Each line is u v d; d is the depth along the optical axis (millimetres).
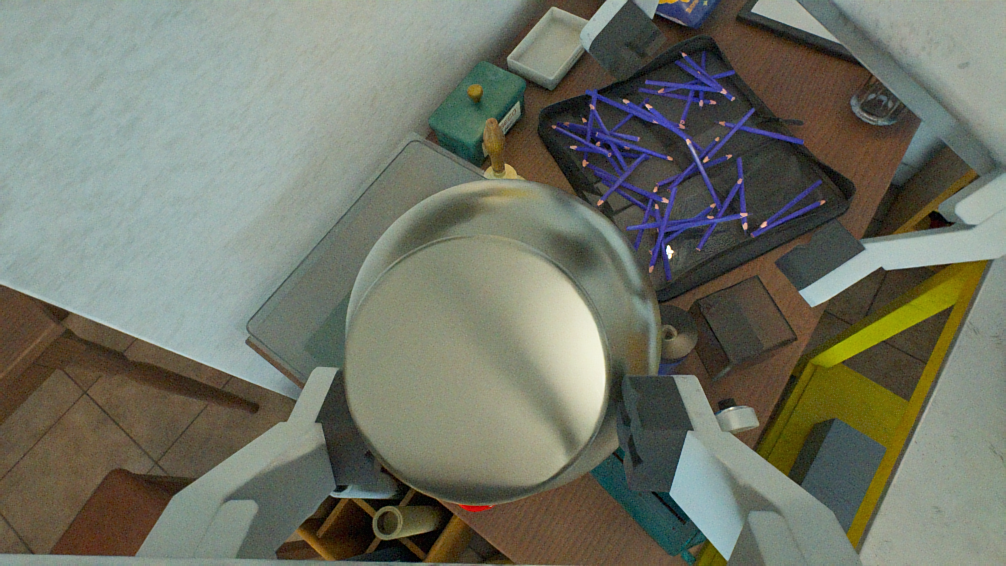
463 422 84
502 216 118
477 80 733
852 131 719
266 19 501
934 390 632
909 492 590
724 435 94
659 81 754
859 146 709
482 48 828
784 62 778
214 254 594
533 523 562
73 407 1500
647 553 541
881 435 1138
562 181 731
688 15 787
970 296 694
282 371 658
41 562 64
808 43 778
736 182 690
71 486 1409
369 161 738
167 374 1102
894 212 1433
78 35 385
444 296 84
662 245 657
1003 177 108
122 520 924
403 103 735
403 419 85
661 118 722
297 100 580
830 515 79
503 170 659
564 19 838
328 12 555
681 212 689
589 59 816
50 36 372
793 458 1136
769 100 753
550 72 807
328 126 639
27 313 820
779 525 77
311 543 926
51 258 450
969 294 699
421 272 85
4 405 841
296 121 594
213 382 1490
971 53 102
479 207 120
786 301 633
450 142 729
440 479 84
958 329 666
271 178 606
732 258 650
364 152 720
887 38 110
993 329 652
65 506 1390
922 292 844
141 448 1433
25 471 1438
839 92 747
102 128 431
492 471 84
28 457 1453
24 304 828
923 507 583
